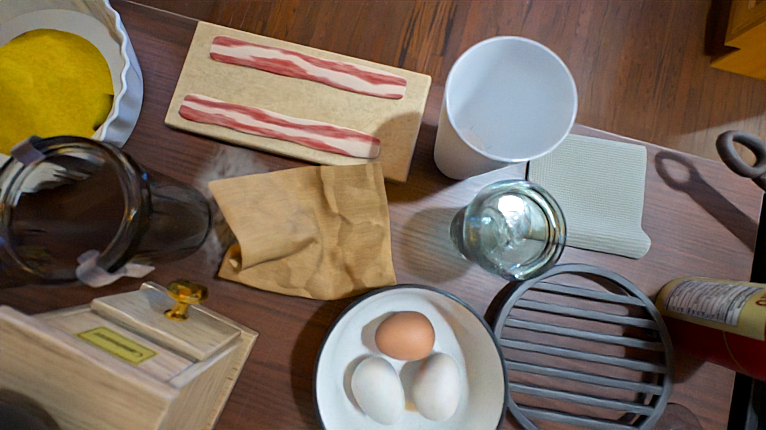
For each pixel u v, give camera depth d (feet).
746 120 4.133
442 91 1.031
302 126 0.951
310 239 0.846
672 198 0.989
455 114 0.895
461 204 0.989
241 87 0.979
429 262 0.968
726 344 0.754
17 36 1.027
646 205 0.987
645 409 0.865
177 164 1.005
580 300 0.954
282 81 0.981
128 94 0.904
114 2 1.070
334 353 0.842
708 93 4.177
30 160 0.642
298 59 0.974
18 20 1.038
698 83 4.193
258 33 4.291
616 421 0.916
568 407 0.920
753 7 3.559
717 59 4.129
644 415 0.874
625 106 4.159
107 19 0.985
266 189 0.874
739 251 0.970
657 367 0.877
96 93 0.982
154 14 1.064
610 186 0.977
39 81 0.937
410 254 0.971
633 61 4.231
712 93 4.177
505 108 0.822
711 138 4.108
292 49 0.993
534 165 0.988
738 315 0.736
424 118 1.021
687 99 4.172
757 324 0.696
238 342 0.873
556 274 0.907
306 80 0.981
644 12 4.311
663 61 4.229
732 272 0.963
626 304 0.953
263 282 0.851
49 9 1.042
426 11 4.320
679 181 0.995
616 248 0.940
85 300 0.958
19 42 1.005
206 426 0.880
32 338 0.550
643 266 0.965
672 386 0.871
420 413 0.791
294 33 4.289
